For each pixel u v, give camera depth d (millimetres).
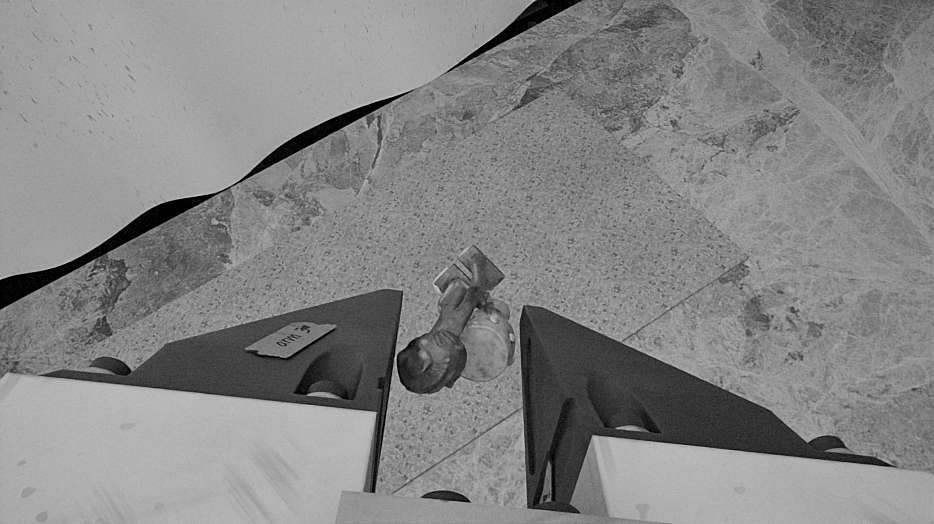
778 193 552
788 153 573
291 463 72
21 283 1219
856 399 455
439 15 634
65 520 63
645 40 671
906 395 452
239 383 86
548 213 567
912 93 590
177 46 525
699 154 585
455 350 118
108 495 66
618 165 585
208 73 558
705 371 479
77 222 591
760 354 481
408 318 530
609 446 80
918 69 604
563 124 619
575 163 592
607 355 117
